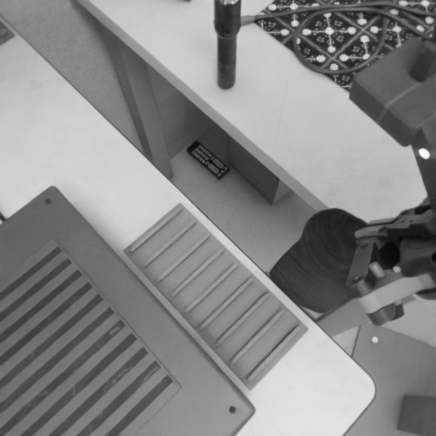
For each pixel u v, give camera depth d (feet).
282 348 1.480
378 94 0.577
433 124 0.562
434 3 2.086
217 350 1.479
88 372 1.150
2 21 2.081
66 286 1.243
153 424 1.105
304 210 4.172
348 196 1.709
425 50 0.534
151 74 3.424
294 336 1.494
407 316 4.422
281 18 2.063
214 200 4.223
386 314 0.670
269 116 1.857
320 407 1.420
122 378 1.142
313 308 1.654
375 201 1.699
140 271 1.602
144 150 3.828
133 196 1.719
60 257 1.271
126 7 2.107
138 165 1.772
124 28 2.055
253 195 4.239
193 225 1.643
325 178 1.740
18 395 1.133
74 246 1.290
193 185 4.288
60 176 1.757
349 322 2.757
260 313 1.526
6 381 1.147
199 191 4.262
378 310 0.671
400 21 2.002
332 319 2.990
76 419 1.110
